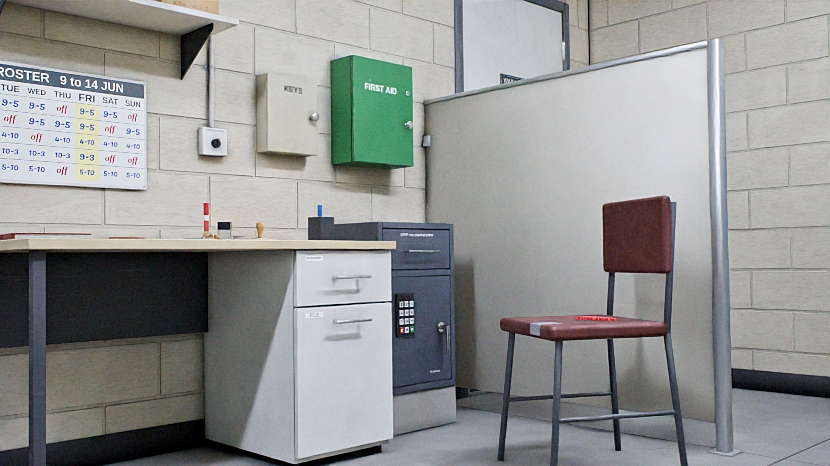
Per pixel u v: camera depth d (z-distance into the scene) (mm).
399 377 3165
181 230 2987
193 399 3000
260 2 3253
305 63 3397
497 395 4053
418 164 3834
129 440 2822
